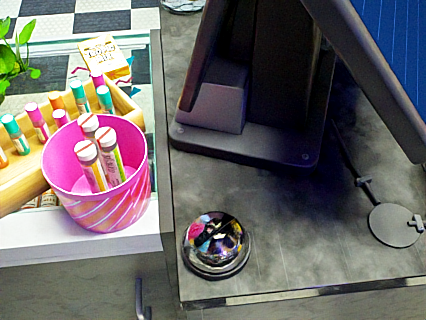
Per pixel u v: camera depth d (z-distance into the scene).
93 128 0.485
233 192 0.569
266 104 0.573
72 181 0.569
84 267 0.642
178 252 0.520
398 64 0.376
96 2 2.454
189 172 0.589
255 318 0.559
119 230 0.536
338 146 0.612
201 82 0.522
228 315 0.538
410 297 0.558
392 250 0.519
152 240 0.549
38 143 0.614
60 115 0.554
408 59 0.402
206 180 0.581
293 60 0.507
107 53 0.706
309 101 0.604
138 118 0.602
